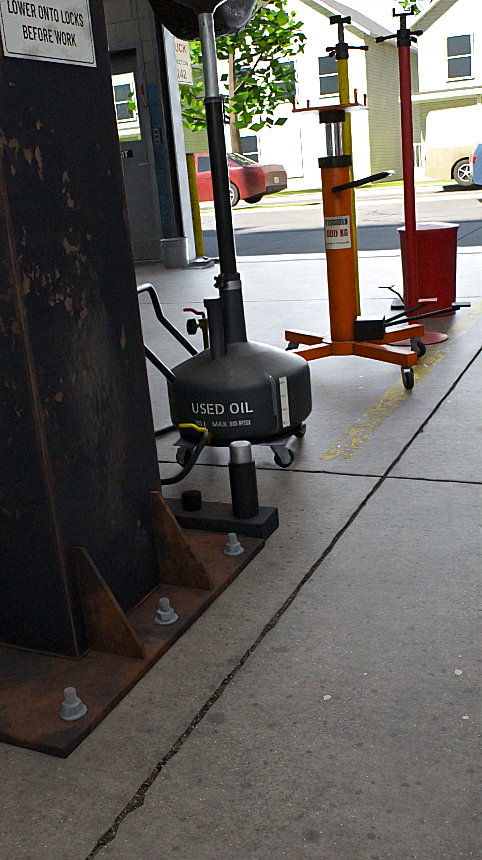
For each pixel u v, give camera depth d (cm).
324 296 546.7
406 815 107.0
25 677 142.1
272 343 411.6
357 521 197.8
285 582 171.6
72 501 142.4
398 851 101.4
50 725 128.6
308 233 1095.1
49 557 141.3
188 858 103.3
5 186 123.7
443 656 140.9
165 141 827.2
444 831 103.8
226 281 231.4
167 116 827.8
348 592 165.2
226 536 191.2
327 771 116.4
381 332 326.7
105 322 148.9
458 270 614.9
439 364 340.3
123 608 158.4
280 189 2285.1
